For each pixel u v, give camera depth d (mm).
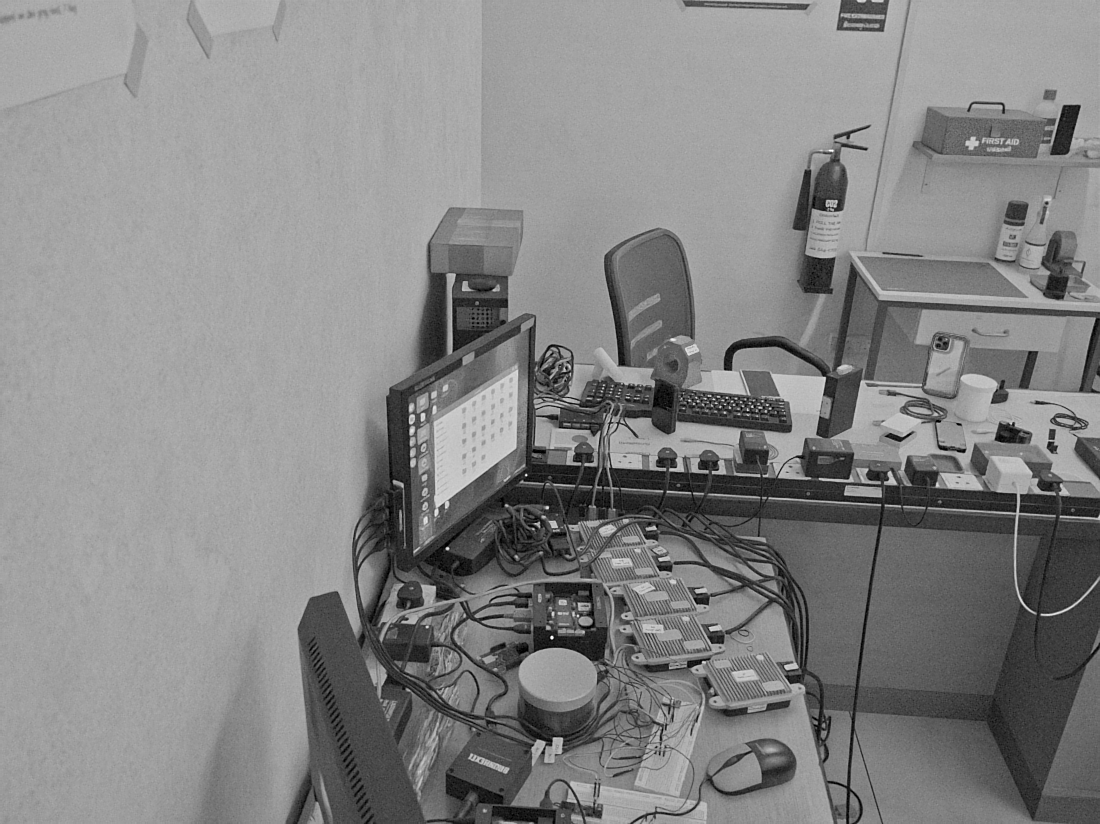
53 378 595
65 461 615
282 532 1062
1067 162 3006
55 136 582
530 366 1680
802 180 3236
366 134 1324
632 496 1802
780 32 3112
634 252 2573
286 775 1130
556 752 1228
